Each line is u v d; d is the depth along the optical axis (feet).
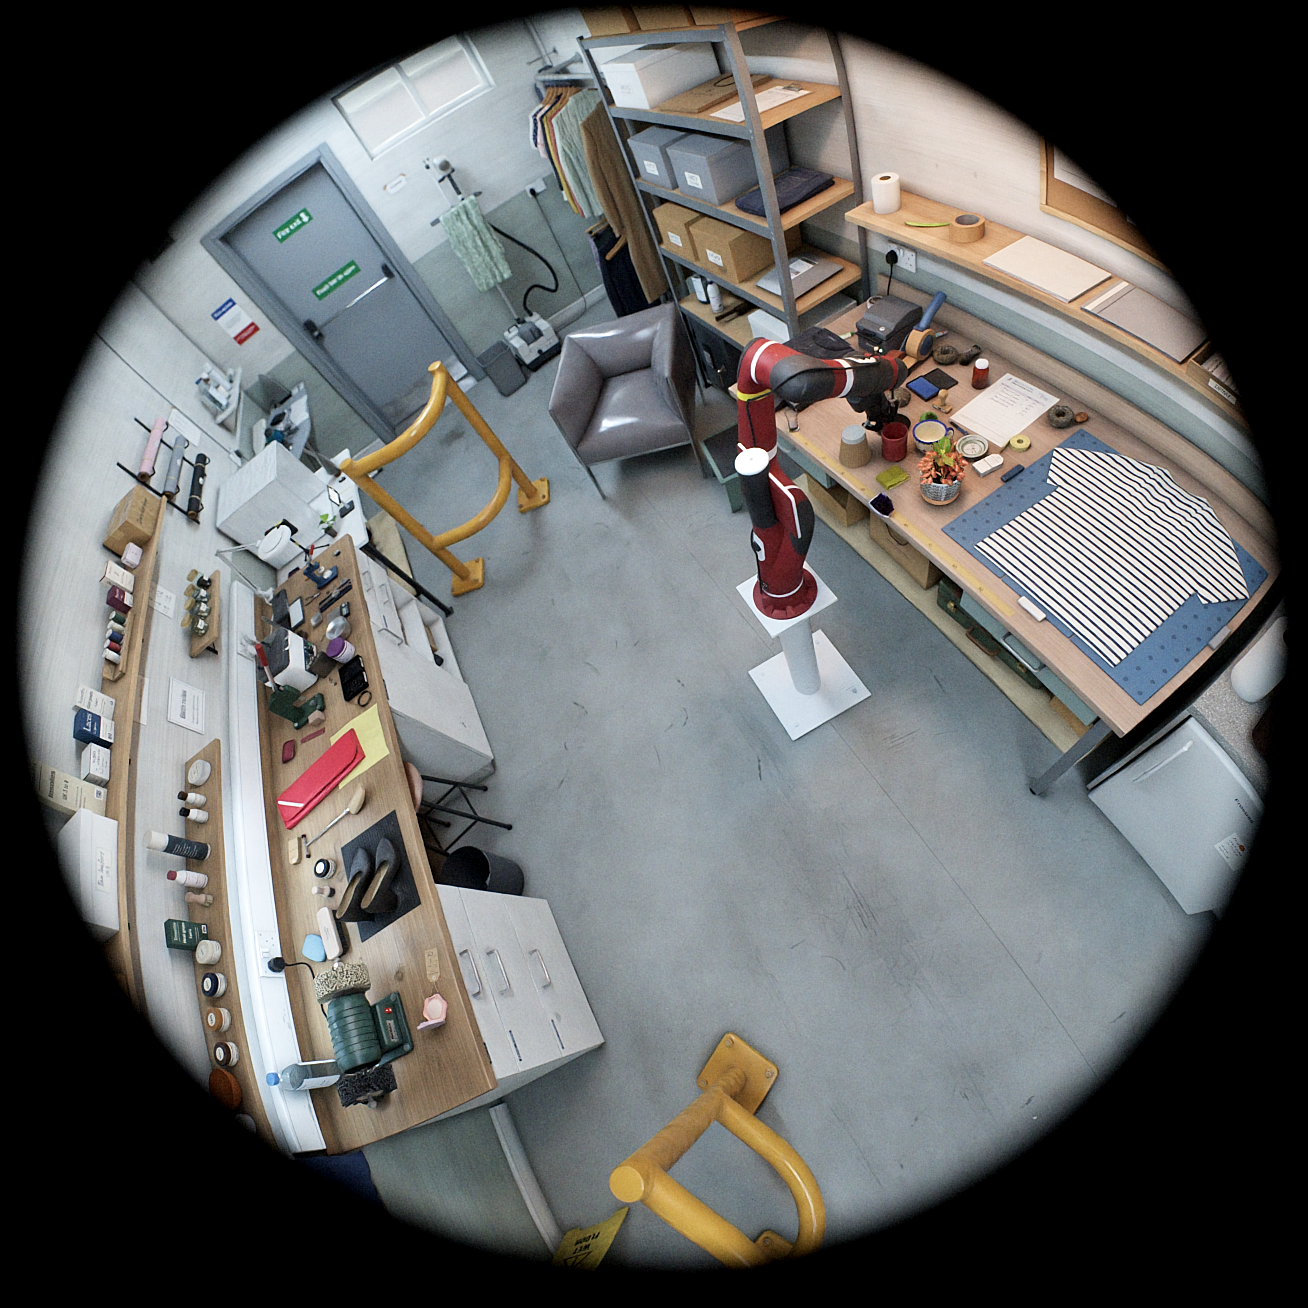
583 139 8.092
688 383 9.804
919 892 6.366
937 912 6.198
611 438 9.960
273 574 9.641
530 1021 5.445
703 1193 5.539
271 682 6.421
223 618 7.703
